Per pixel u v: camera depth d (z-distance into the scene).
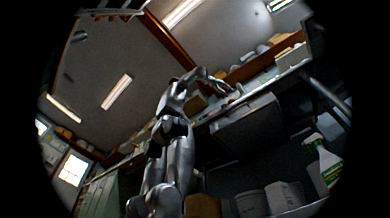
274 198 0.438
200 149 1.135
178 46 1.860
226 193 1.058
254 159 1.093
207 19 1.660
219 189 1.127
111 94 2.439
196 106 2.154
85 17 1.510
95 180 1.656
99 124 3.100
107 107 2.660
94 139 3.550
